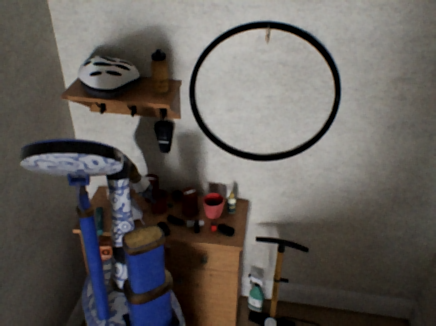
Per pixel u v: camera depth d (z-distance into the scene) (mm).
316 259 2621
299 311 2775
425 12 1800
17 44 1791
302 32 1877
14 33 1766
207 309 2453
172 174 2426
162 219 2299
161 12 1944
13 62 1773
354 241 2503
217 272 2280
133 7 1950
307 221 2473
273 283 2533
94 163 1306
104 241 2488
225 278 2296
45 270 2200
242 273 2779
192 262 2266
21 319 2032
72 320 2566
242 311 2767
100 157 1276
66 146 1237
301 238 2548
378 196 2312
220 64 2034
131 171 2102
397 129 2090
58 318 2409
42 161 1274
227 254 2198
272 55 1976
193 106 2125
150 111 2204
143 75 2121
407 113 2040
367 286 2679
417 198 2285
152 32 1999
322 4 1833
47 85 2043
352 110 2068
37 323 2184
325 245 2551
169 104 1907
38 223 2081
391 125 2083
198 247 2201
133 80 1953
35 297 2133
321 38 1907
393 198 2306
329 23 1869
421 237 2419
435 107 2008
